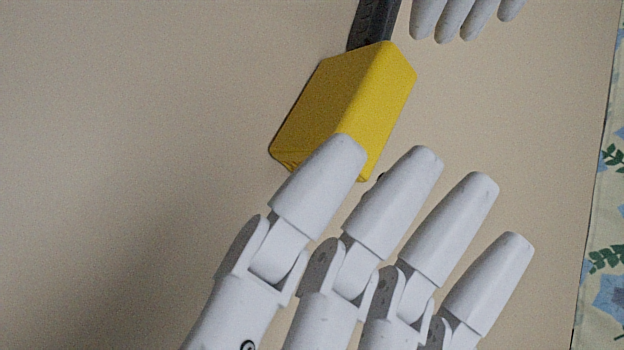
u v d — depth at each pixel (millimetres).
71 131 167
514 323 431
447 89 337
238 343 73
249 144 220
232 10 211
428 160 97
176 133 194
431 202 328
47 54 161
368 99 192
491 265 108
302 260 86
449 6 174
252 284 78
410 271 104
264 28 223
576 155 529
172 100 193
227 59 210
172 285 196
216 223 209
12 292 156
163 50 189
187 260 200
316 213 85
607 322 520
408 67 211
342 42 261
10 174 155
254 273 85
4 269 154
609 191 562
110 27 175
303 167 87
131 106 181
